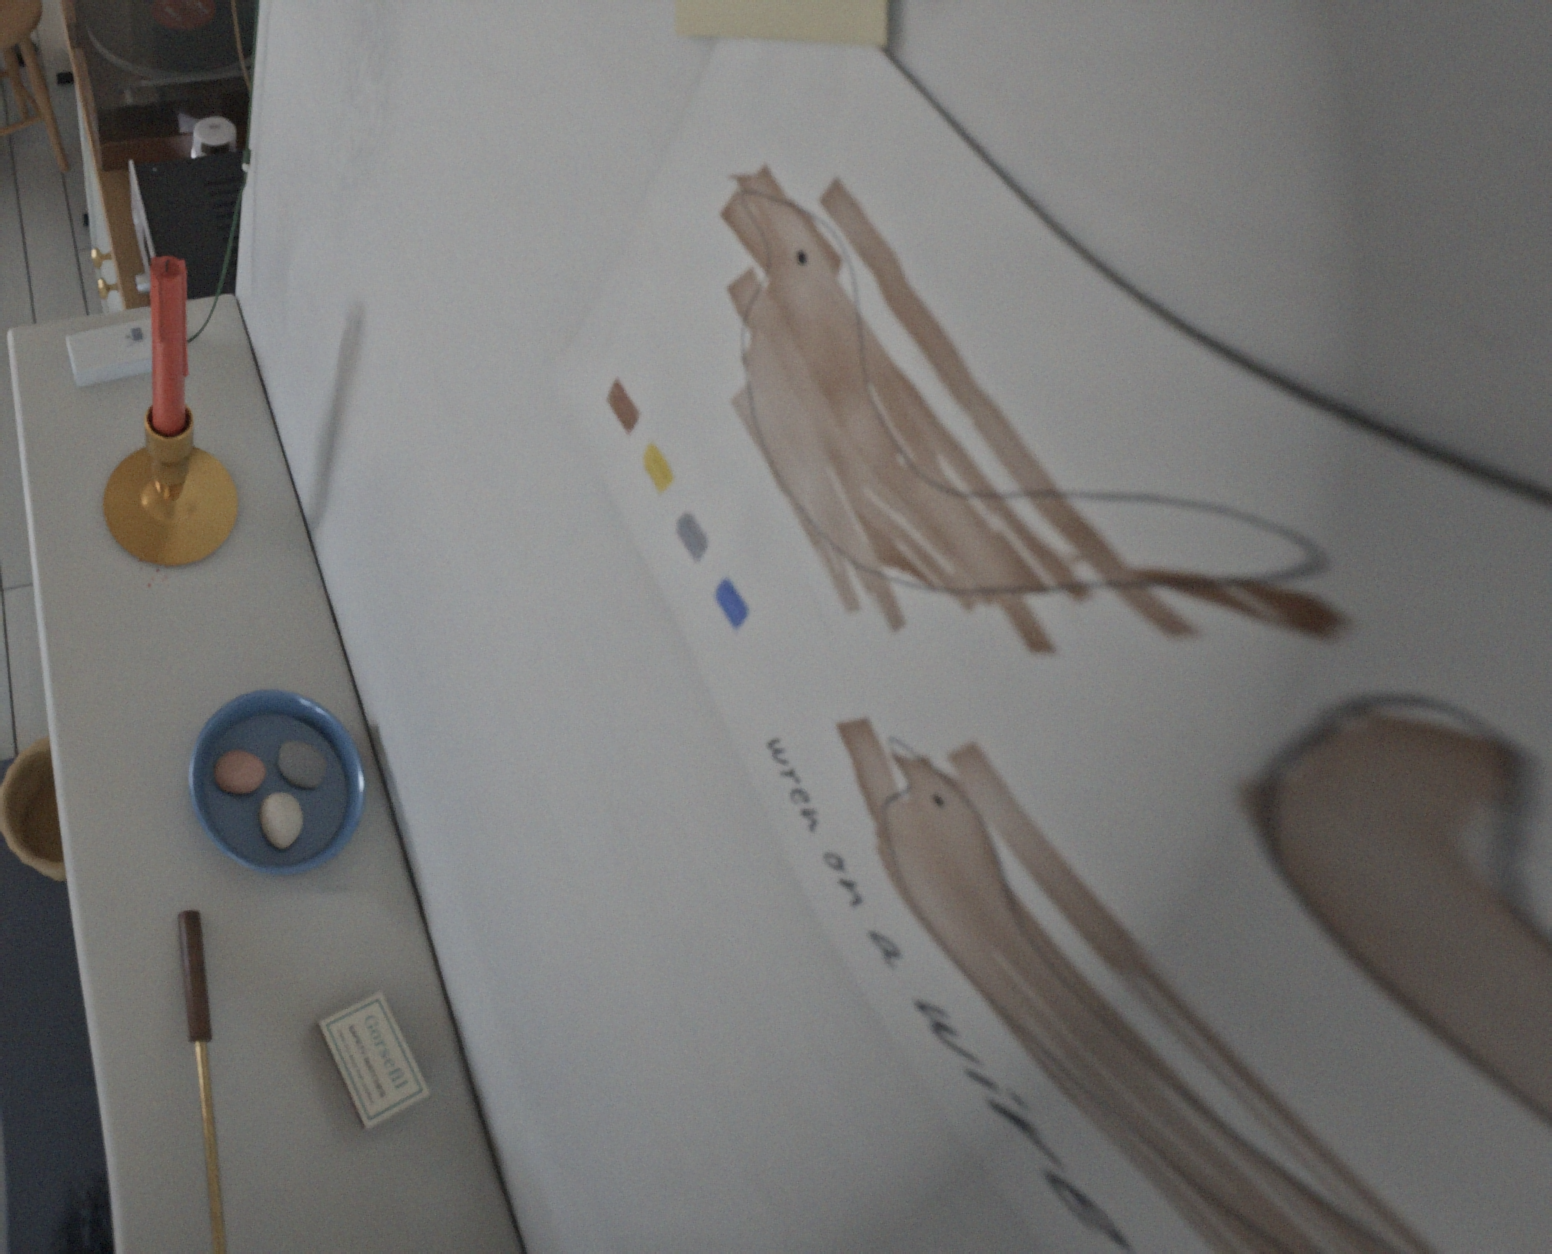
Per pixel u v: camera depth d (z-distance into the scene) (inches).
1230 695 5.49
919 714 7.19
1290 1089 6.07
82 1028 55.65
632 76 9.98
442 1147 18.97
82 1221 50.20
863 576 7.66
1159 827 5.96
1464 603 4.88
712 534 9.64
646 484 10.62
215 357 31.21
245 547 27.24
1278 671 5.32
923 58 6.50
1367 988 5.65
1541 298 4.61
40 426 29.71
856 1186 9.27
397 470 19.18
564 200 11.64
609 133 10.54
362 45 17.55
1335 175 4.83
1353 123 4.78
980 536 6.49
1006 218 5.98
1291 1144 6.20
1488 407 4.74
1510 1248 5.80
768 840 9.29
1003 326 6.11
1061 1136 7.22
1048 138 5.71
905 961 7.78
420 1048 20.02
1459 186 4.66
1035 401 5.96
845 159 7.31
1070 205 5.65
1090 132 5.49
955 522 6.69
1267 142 4.94
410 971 20.98
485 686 16.40
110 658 25.42
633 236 10.25
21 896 60.26
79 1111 52.97
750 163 8.38
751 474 8.96
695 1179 11.82
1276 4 4.89
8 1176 51.24
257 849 22.51
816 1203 9.86
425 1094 19.01
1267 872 5.69
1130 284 5.43
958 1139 8.06
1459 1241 5.91
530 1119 16.75
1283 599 5.21
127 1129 19.21
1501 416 4.73
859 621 7.74
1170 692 5.68
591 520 12.14
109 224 55.85
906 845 7.50
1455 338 4.73
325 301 22.34
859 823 7.94
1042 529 6.05
